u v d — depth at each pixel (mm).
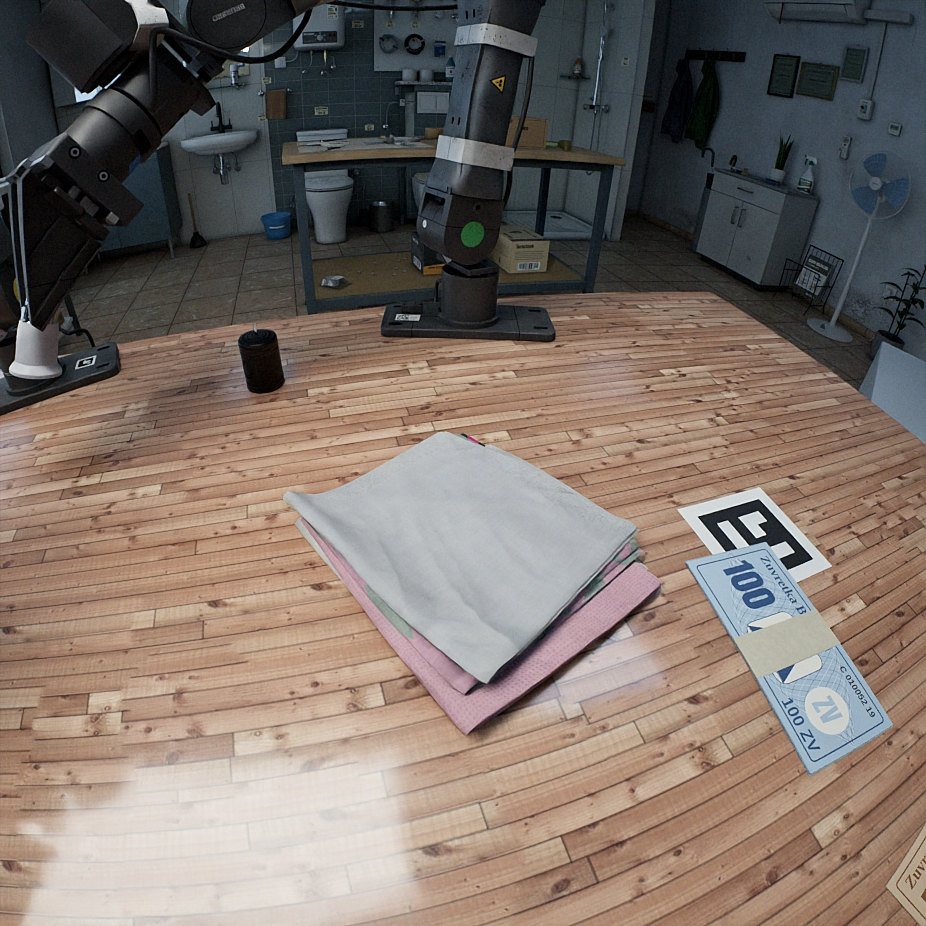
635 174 4502
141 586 266
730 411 445
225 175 3139
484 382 460
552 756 208
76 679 214
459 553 282
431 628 233
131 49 237
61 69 221
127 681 219
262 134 3252
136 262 3246
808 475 375
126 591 262
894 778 181
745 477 370
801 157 2845
